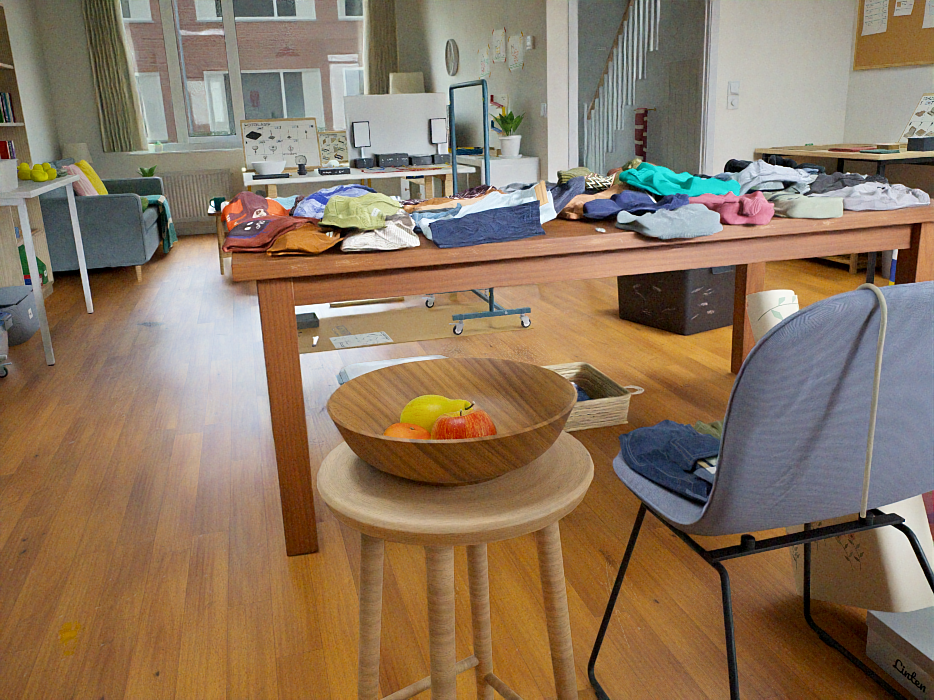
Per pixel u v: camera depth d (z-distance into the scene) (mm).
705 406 2989
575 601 1842
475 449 858
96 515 2344
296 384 1966
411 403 1013
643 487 1350
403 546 2106
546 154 5173
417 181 7132
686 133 6009
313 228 1945
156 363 3805
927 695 1482
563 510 905
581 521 2196
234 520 2280
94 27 7415
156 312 4835
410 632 1756
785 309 1835
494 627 1761
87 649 1746
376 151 5031
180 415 3116
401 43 8198
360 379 1068
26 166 4350
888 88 5232
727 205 2078
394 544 2117
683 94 5992
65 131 7624
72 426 3048
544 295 4869
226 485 2501
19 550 2168
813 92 5518
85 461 2724
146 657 1711
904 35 5054
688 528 1228
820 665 1605
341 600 1882
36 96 6963
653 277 3976
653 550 2040
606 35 8331
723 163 5477
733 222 2083
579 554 2035
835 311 1021
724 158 5470
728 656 1199
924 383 1110
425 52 8059
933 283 1056
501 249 1962
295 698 1572
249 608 1867
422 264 1921
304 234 1889
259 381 3482
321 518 2270
